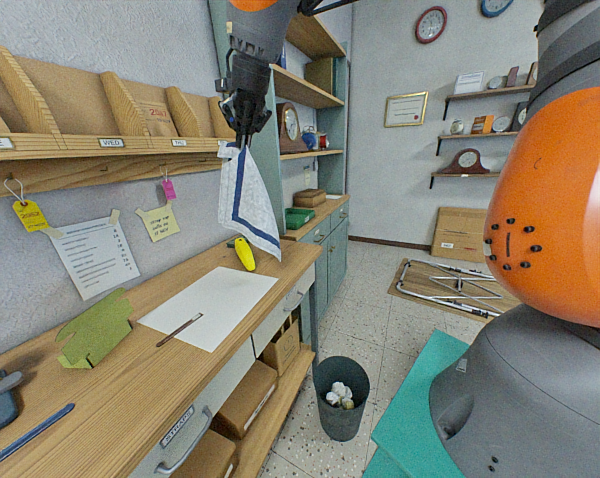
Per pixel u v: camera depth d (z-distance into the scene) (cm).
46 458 30.7
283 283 68.0
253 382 91.1
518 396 25.9
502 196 22.2
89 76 54.4
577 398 22.6
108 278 64.5
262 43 36.6
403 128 237.4
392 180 262.4
